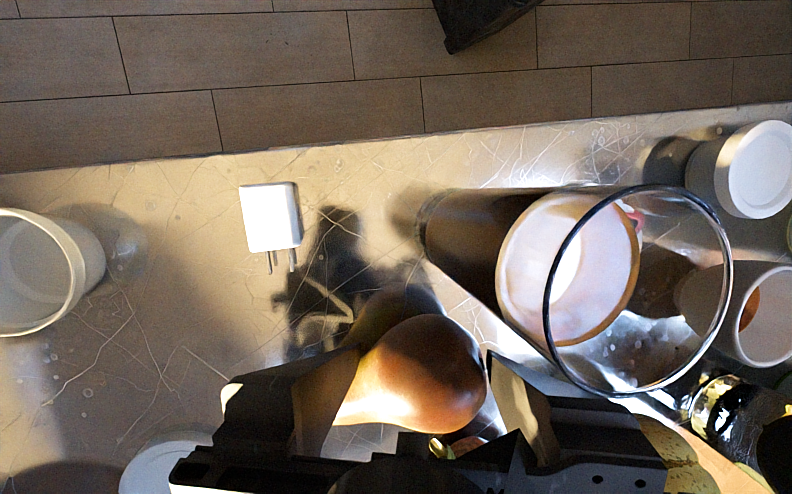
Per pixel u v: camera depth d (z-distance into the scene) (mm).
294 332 218
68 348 194
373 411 188
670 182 256
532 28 1108
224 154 195
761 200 233
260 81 978
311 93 1010
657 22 1192
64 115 900
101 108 914
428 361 171
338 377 165
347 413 196
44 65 876
